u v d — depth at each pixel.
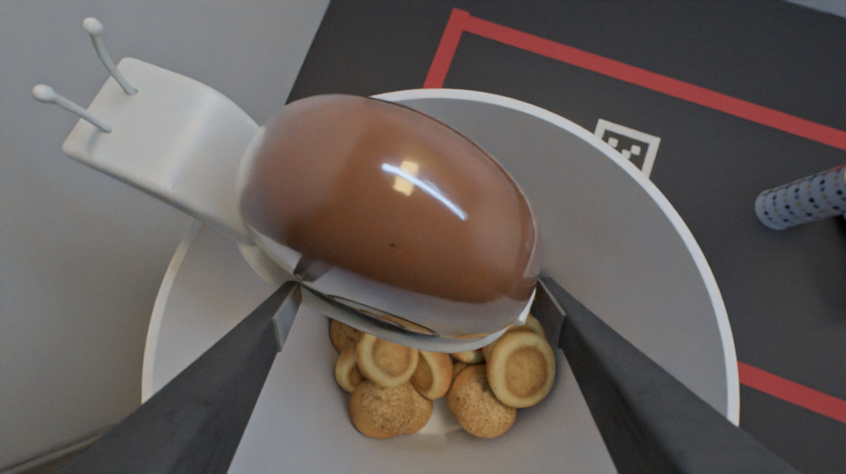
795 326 0.545
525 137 0.251
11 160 0.283
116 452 0.071
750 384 0.535
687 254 0.215
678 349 0.238
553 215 0.327
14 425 0.357
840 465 0.517
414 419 0.489
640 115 0.598
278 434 0.323
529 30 0.624
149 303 0.474
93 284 0.387
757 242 0.564
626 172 0.221
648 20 0.621
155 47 0.363
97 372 0.431
